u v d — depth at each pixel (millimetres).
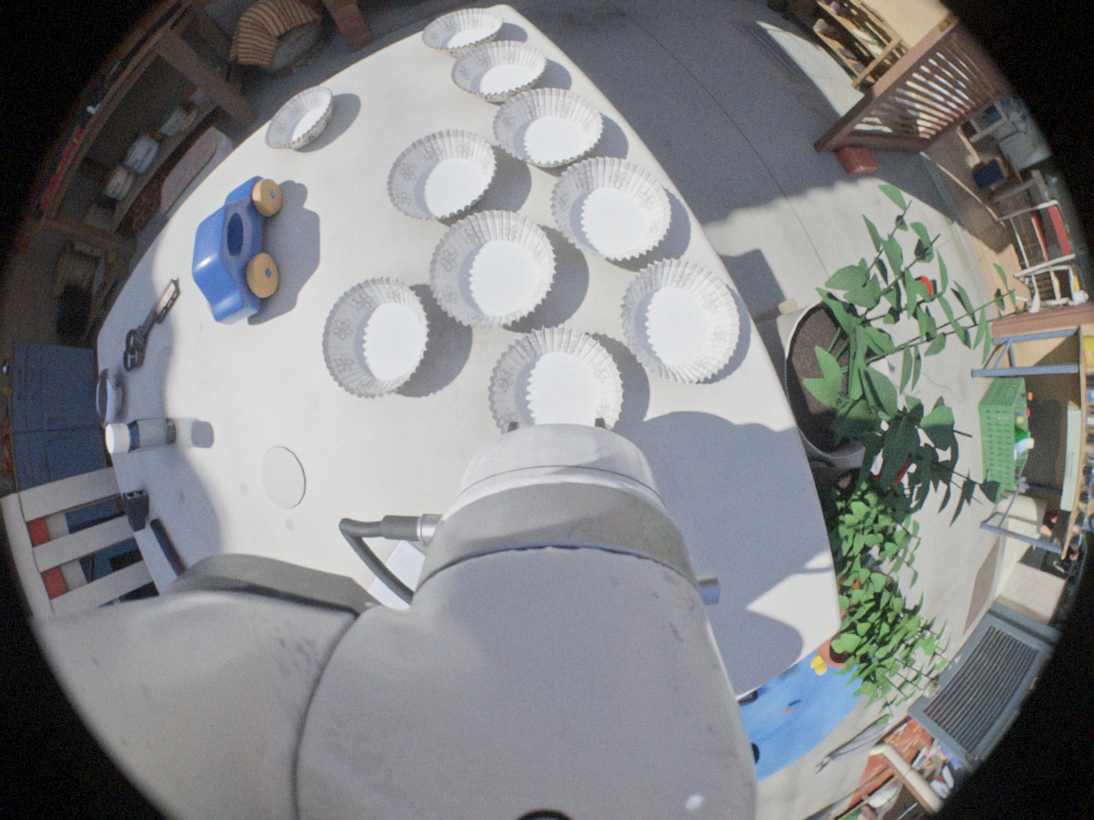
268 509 239
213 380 238
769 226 922
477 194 232
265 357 237
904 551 320
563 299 234
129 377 241
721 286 213
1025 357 659
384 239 235
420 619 63
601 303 234
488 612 61
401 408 236
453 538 84
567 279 234
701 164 922
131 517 211
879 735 842
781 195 919
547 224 234
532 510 82
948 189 894
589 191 231
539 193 233
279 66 825
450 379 236
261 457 238
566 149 231
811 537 234
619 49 917
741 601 235
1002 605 775
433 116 233
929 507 922
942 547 921
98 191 592
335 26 928
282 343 237
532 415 234
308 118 234
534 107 223
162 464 241
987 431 857
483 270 233
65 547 126
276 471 236
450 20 216
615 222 232
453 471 236
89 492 214
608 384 222
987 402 851
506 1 919
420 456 236
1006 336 788
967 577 917
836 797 944
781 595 234
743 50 908
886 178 906
